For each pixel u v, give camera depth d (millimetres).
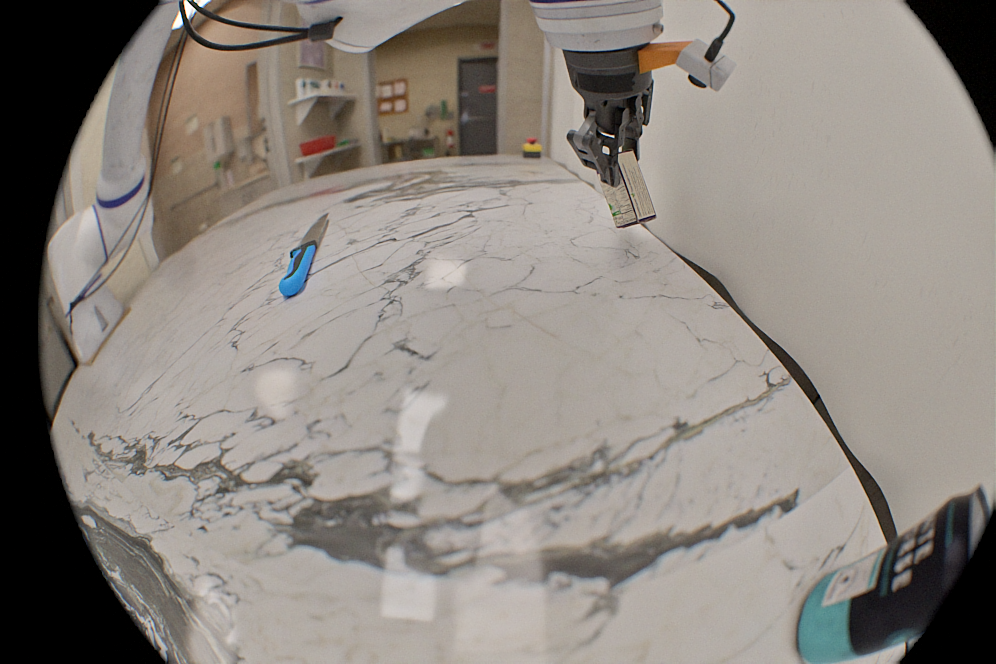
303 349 193
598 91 190
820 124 120
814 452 131
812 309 179
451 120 4165
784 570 80
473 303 248
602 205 516
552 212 459
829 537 84
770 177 197
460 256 319
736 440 147
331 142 1276
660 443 149
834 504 99
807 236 169
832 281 156
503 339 214
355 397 164
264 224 499
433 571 95
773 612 64
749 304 246
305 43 840
